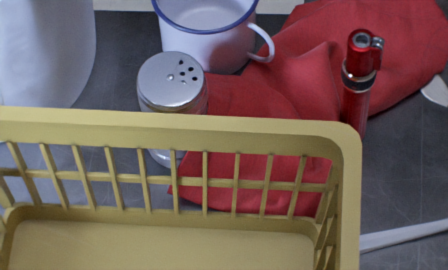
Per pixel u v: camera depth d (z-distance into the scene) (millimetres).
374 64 915
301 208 968
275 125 872
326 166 970
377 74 1014
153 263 958
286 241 964
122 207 957
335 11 1060
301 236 965
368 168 999
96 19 1082
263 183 919
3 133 895
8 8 868
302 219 952
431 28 1062
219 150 891
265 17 1077
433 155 1003
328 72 1002
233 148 887
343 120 984
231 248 962
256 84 1008
